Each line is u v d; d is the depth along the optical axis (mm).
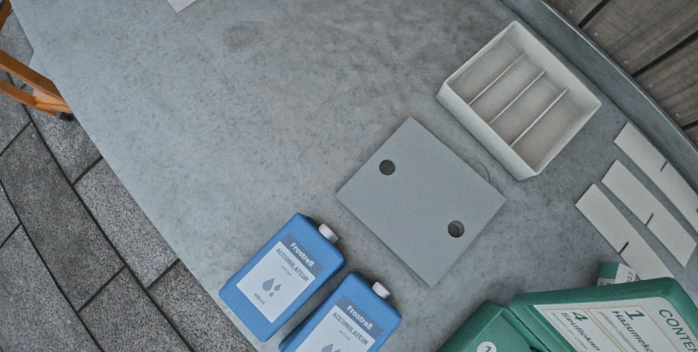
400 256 507
